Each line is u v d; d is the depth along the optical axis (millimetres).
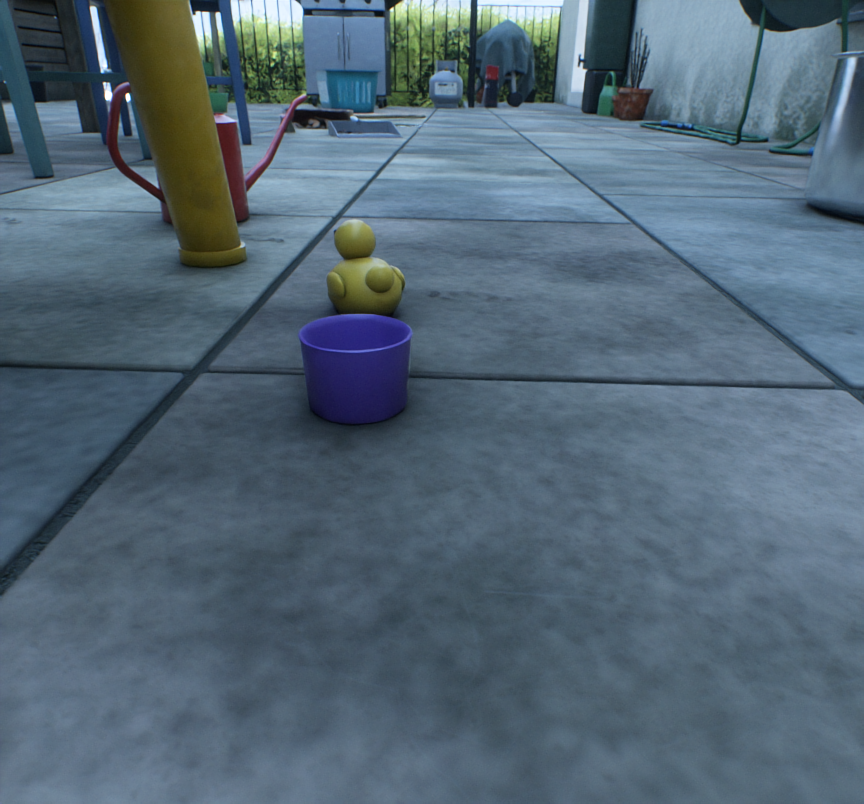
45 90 5233
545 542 290
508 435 378
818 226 996
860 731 207
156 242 813
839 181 1036
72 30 2286
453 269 721
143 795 184
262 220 956
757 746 201
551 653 233
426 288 651
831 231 962
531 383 445
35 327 528
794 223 1015
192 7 2221
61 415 391
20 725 203
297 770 191
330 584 263
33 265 702
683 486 333
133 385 431
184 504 310
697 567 276
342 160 1718
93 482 335
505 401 419
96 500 312
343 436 373
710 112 3459
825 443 377
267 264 725
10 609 247
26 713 207
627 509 314
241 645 233
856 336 546
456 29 10108
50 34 5740
